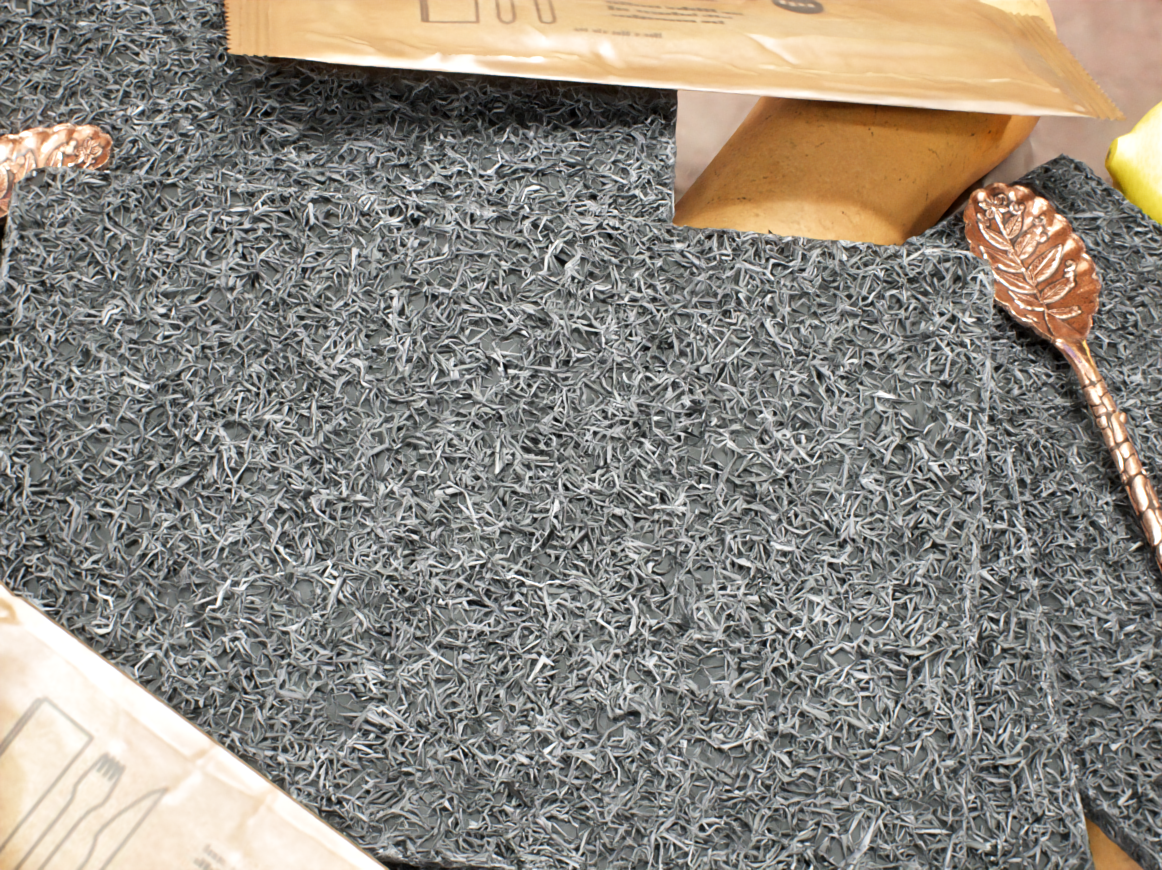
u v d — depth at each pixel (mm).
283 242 462
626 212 500
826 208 541
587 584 446
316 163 502
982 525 459
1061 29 638
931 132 556
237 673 440
